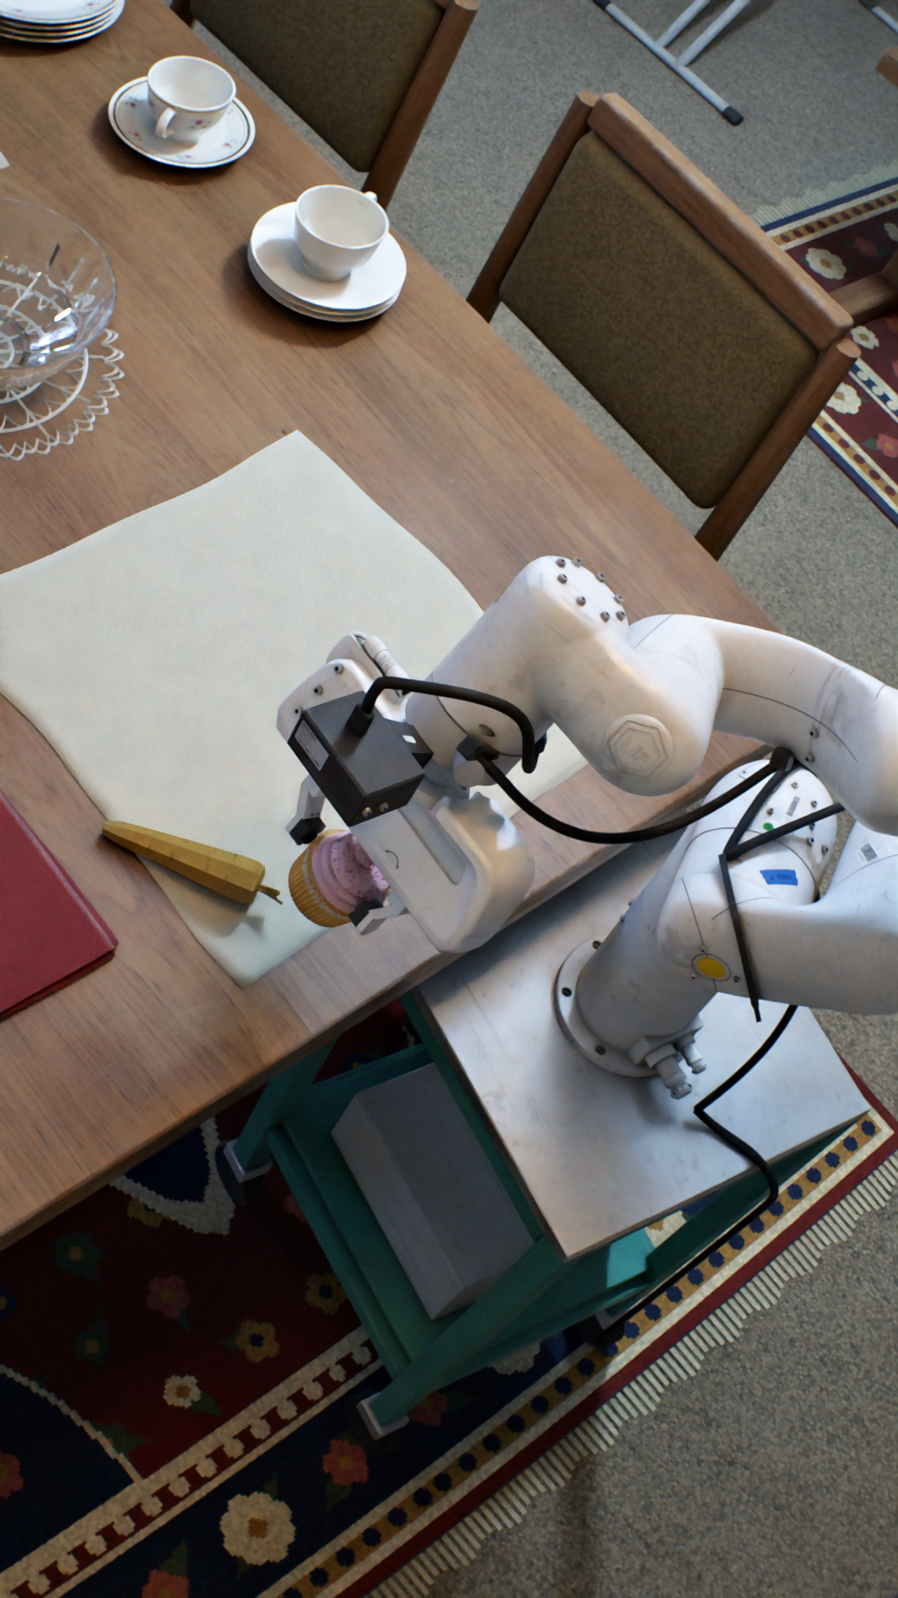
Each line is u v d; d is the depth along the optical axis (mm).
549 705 1126
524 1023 1538
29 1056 1264
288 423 1637
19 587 1463
